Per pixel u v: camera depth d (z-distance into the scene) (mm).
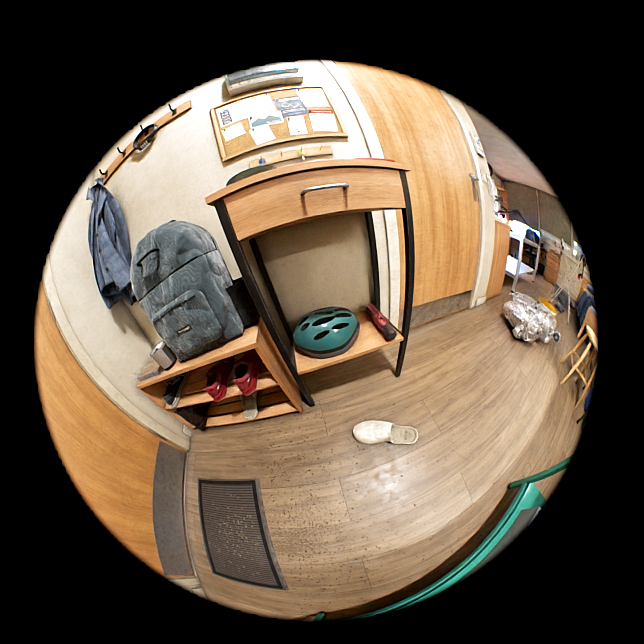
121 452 211
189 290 328
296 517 362
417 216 516
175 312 336
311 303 719
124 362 411
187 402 577
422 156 295
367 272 670
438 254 648
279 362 617
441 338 831
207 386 541
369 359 874
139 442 340
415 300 815
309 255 586
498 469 210
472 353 674
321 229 527
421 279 735
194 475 504
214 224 425
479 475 253
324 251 585
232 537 260
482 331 748
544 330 326
